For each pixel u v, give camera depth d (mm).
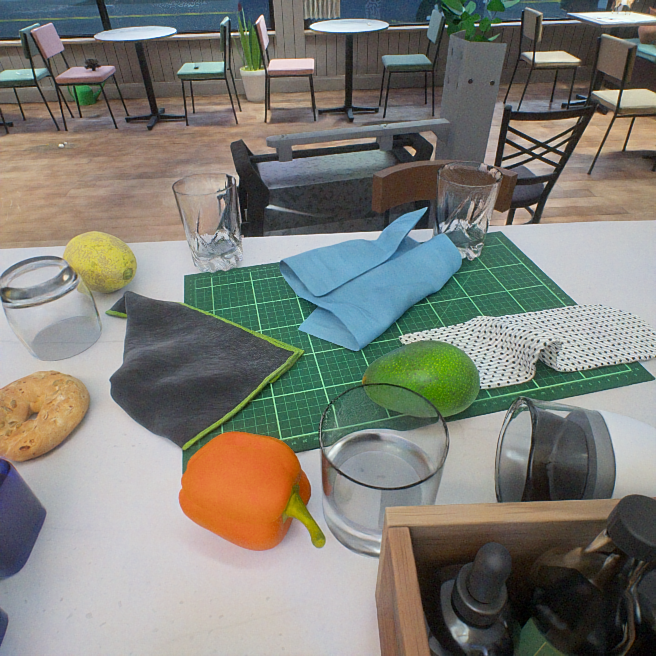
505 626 212
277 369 465
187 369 458
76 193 3379
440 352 392
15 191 3430
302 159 1677
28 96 5256
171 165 3742
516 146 1982
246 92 5070
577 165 3545
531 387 451
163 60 5109
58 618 311
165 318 535
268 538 310
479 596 197
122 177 3582
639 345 489
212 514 311
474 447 405
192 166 3715
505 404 436
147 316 532
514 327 465
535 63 4225
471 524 237
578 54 5273
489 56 1411
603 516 237
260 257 649
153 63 5123
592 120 4333
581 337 495
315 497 373
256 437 339
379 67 5258
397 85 5371
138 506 371
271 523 307
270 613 310
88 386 471
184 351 479
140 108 4990
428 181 1155
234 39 5016
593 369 467
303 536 349
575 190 3217
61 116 4837
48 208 3202
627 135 3656
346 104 4616
